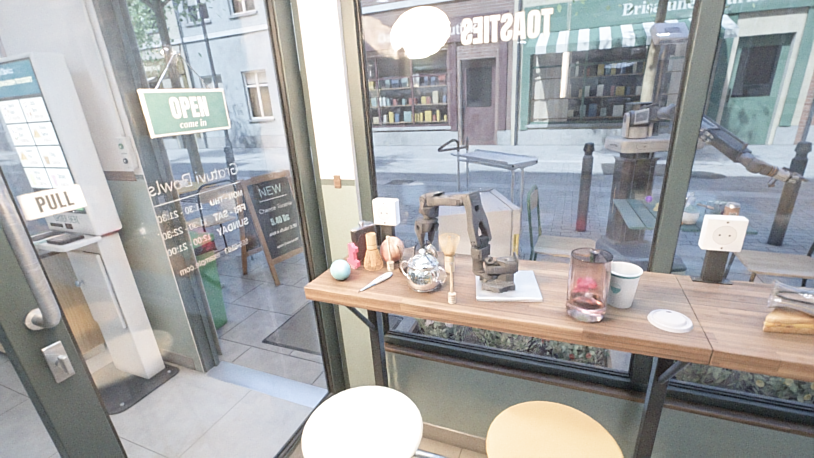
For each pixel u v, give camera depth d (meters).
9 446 1.827
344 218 1.499
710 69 0.948
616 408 1.352
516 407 1.035
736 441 1.233
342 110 1.340
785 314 0.799
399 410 1.051
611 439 0.921
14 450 1.804
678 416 1.276
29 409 2.059
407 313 1.018
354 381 1.809
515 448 0.917
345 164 1.412
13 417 2.008
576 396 1.395
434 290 1.065
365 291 1.081
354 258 1.212
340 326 1.720
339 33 1.247
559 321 0.889
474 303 0.987
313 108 1.380
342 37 1.264
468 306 0.975
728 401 1.217
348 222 1.499
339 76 1.300
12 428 1.936
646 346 0.811
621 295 0.910
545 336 0.892
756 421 1.173
